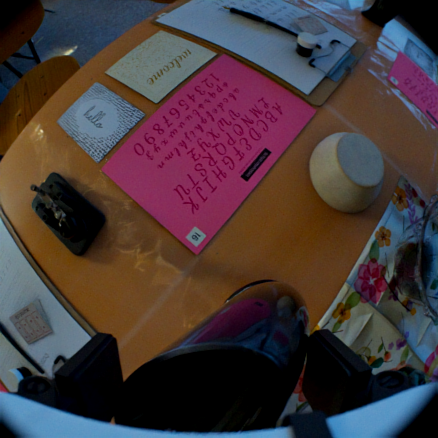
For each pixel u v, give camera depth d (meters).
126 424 0.083
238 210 0.293
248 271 0.280
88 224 0.290
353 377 0.055
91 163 0.316
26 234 0.305
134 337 0.273
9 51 0.561
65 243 0.288
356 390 0.053
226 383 0.119
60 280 0.290
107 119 0.326
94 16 1.441
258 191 0.295
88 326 0.275
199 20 0.354
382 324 0.254
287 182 0.295
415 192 0.280
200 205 0.295
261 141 0.305
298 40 0.300
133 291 0.283
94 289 0.286
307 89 0.313
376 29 0.351
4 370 0.262
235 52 0.332
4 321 0.278
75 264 0.293
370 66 0.327
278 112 0.312
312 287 0.272
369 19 0.355
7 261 0.294
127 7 1.424
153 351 0.269
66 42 1.394
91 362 0.068
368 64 0.328
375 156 0.244
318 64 0.322
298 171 0.297
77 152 0.322
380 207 0.282
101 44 1.337
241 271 0.280
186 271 0.284
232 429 0.079
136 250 0.292
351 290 0.265
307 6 0.365
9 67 0.650
